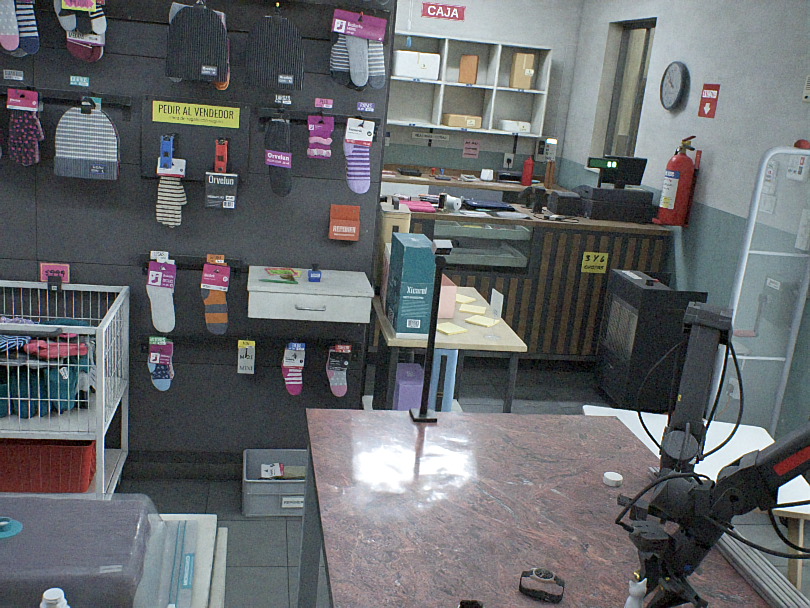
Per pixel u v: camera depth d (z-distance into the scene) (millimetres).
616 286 4575
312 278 3021
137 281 3134
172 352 3159
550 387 4821
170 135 2990
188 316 3199
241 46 2960
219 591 1525
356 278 3141
